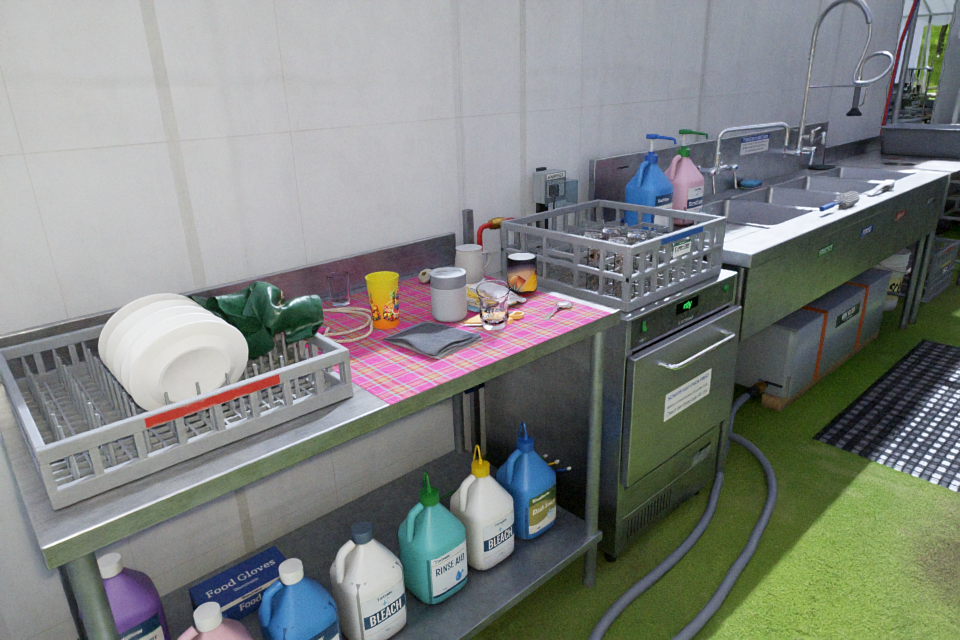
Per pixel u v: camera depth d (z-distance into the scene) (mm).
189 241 1614
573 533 1868
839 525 2157
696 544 2093
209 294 1577
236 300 1224
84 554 886
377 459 2208
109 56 1408
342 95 1800
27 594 1558
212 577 1659
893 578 1927
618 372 1758
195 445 1037
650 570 1991
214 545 1870
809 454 2557
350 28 1769
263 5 1597
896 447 2570
